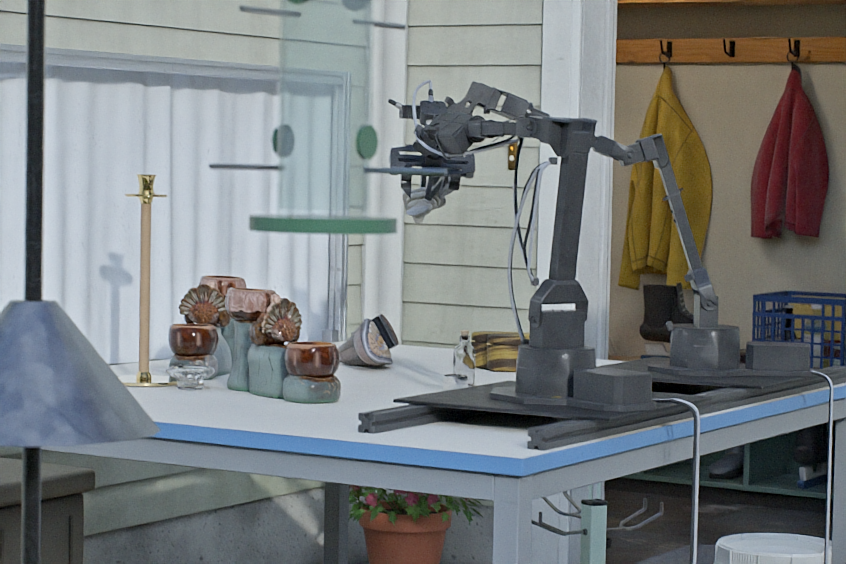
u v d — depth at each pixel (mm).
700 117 7964
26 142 1838
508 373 4234
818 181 7675
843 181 7685
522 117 3571
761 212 7771
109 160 4223
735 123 7893
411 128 6284
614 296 8178
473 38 6166
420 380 4066
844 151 7679
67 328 1832
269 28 5842
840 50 7652
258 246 4661
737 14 7871
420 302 6297
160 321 4376
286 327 3730
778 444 7735
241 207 4620
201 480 5689
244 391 3809
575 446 3174
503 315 6152
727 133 7911
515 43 6094
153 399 3662
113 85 4219
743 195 7887
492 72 6139
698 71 7961
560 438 3165
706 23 7937
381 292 6347
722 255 7940
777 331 7708
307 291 4820
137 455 3397
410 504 6019
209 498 5718
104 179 4214
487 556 6214
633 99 8104
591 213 6078
